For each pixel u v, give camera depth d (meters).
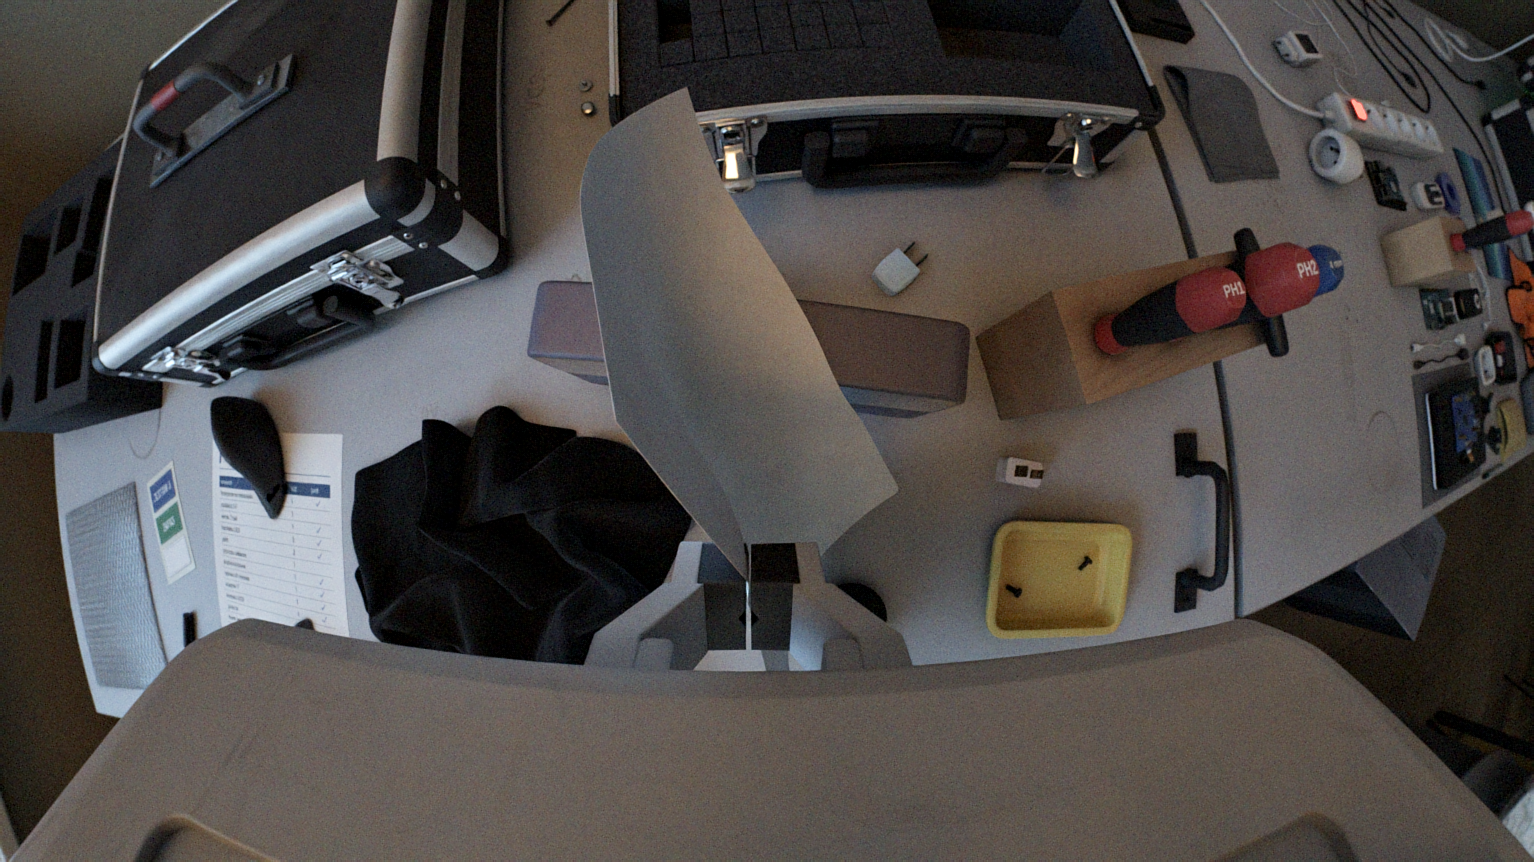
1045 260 0.373
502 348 0.375
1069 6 0.294
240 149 0.229
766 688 0.065
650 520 0.351
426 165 0.255
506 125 0.377
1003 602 0.368
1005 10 0.308
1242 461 0.370
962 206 0.374
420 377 0.375
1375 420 0.369
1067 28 0.317
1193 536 0.370
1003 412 0.361
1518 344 0.366
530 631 0.359
